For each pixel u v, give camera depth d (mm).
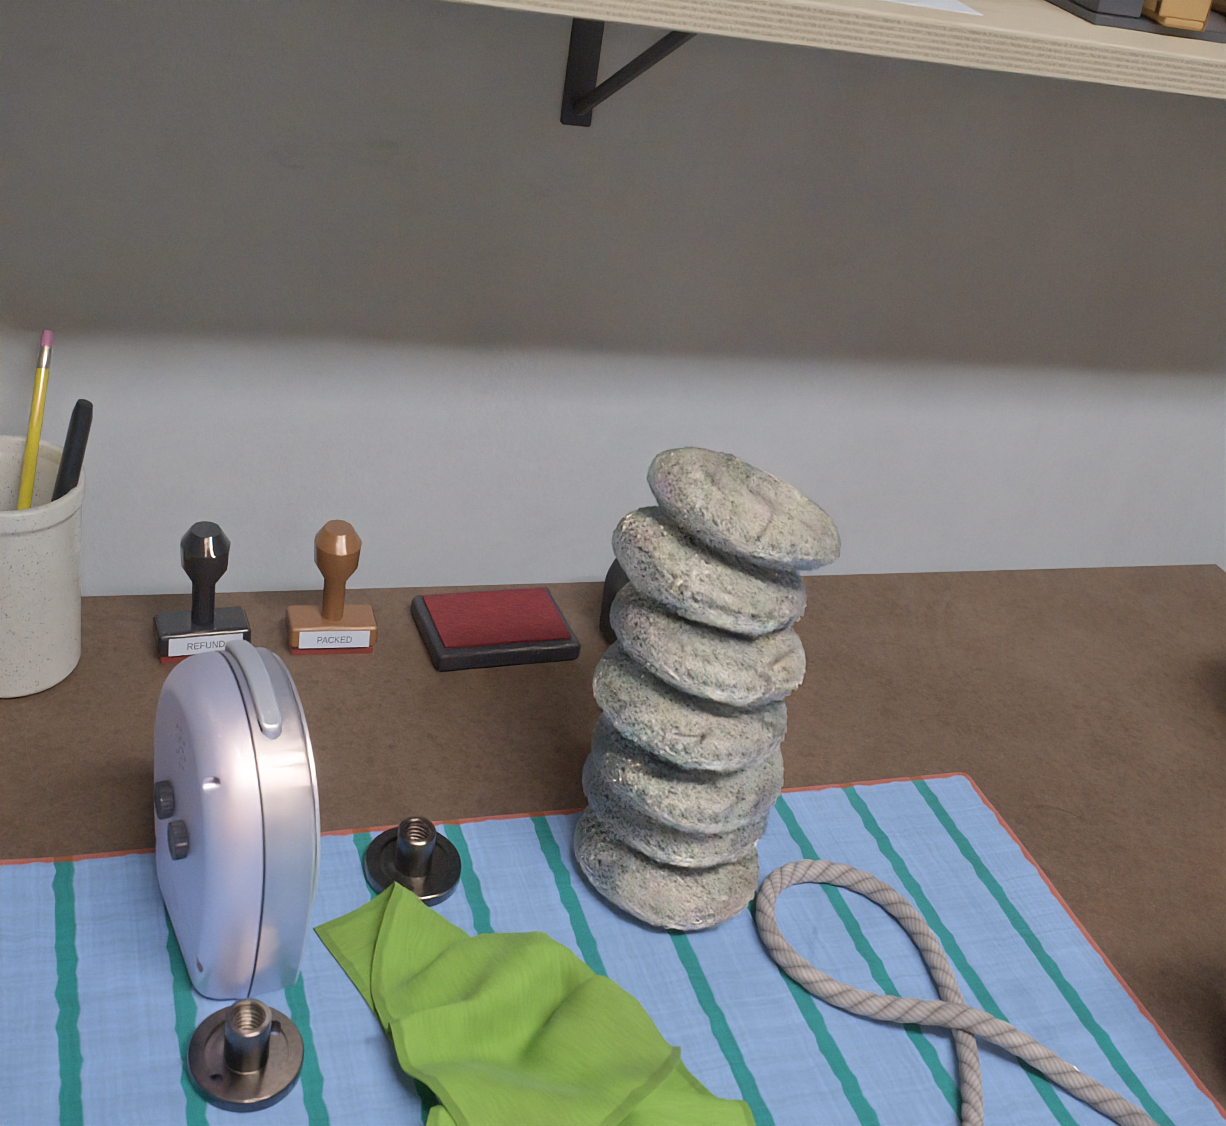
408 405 967
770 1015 744
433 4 867
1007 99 1030
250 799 640
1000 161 1049
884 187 1025
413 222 917
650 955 762
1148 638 1143
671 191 970
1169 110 1082
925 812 906
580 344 993
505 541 1036
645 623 729
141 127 838
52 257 851
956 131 1026
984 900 848
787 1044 730
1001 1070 743
